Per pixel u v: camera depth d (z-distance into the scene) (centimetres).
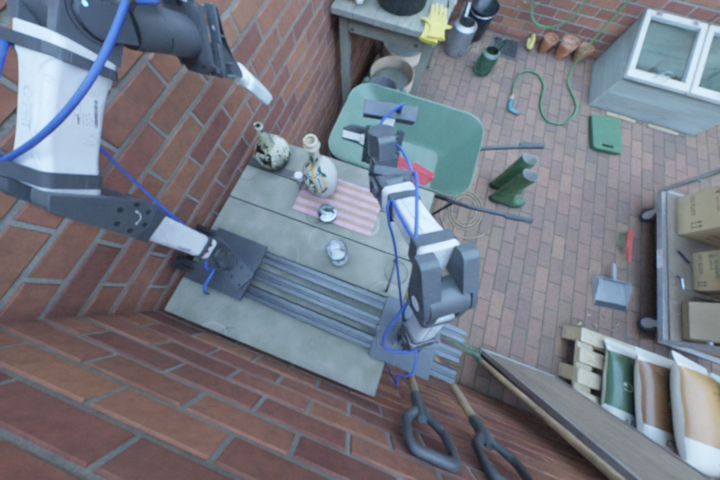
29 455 23.0
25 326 42.1
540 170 185.5
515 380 110.8
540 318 153.8
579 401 111.7
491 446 58.7
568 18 202.0
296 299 72.6
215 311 71.1
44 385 31.8
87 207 28.8
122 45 27.3
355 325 70.9
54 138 25.4
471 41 222.8
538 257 165.5
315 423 46.1
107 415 31.0
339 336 66.3
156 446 28.8
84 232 48.2
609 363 130.0
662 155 192.2
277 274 74.7
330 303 69.3
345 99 159.4
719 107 175.2
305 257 76.4
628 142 195.0
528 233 170.6
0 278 39.0
